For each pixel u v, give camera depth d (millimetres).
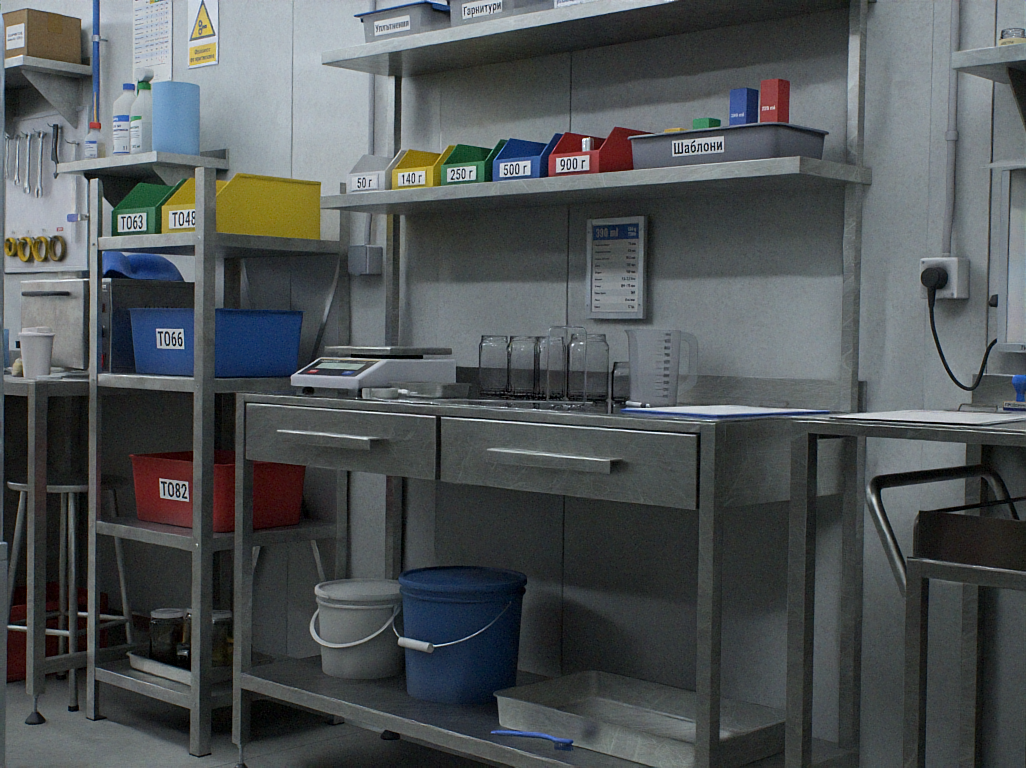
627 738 2729
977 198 2683
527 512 3451
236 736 3402
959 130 2705
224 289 4163
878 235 2819
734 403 3023
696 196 3109
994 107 2660
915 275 2768
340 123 3891
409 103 3709
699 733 2506
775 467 2653
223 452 4068
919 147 2760
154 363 3808
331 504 3937
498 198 3209
